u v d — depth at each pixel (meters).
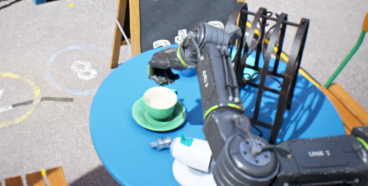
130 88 1.686
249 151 0.986
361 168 1.041
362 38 2.063
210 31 1.204
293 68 1.438
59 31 3.143
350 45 3.147
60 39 3.085
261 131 1.449
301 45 1.508
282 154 1.019
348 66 2.997
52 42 3.060
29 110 2.634
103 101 1.636
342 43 3.159
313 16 3.365
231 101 1.076
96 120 1.574
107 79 1.714
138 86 1.694
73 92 2.745
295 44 1.346
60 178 1.741
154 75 1.367
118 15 2.647
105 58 2.969
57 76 2.839
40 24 3.189
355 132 1.112
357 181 1.050
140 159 1.467
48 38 3.088
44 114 2.621
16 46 3.020
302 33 1.357
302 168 1.009
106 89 1.678
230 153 0.981
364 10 3.440
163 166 1.452
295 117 1.615
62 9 3.318
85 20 3.238
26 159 2.403
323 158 1.036
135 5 2.433
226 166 0.983
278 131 1.423
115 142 1.511
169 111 1.541
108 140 1.516
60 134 2.525
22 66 2.890
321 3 3.484
